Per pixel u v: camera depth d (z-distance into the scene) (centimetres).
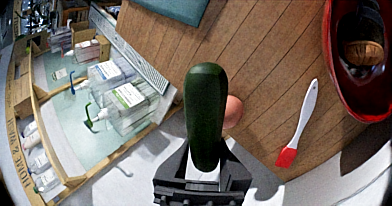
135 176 77.6
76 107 80.8
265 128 25.2
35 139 34.9
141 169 83.4
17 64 45.5
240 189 11.3
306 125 20.6
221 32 22.5
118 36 94.1
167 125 121.3
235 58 23.2
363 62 8.5
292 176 25.6
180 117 135.2
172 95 88.1
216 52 24.4
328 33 8.9
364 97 10.6
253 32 19.9
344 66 12.8
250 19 19.2
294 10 15.0
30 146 30.2
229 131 29.8
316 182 18.1
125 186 69.0
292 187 23.5
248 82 23.7
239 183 11.0
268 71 21.2
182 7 23.2
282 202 22.2
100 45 97.2
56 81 79.0
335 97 16.0
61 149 56.4
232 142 107.3
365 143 11.0
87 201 46.8
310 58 16.7
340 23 10.7
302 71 18.1
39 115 46.8
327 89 16.5
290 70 19.2
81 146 66.7
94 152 70.3
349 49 9.1
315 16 13.5
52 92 69.3
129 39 34.4
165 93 90.6
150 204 68.4
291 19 15.9
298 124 21.1
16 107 29.2
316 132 19.8
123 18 32.6
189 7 22.6
